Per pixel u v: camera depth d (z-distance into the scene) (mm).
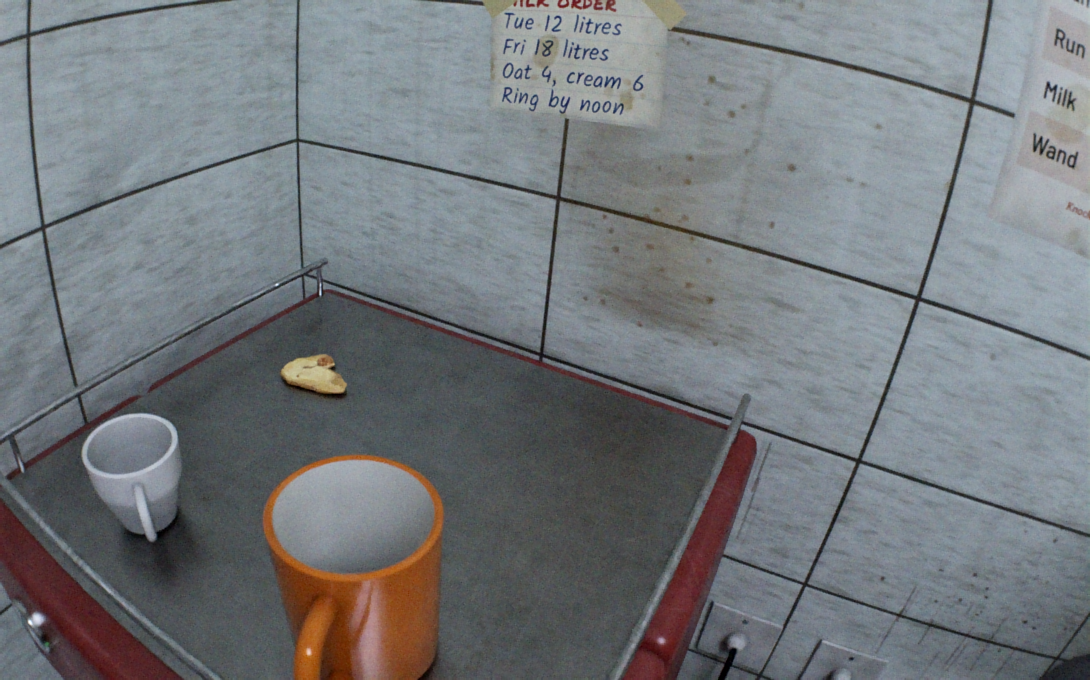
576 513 446
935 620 578
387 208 674
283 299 747
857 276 501
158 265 575
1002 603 538
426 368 579
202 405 499
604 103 536
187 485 423
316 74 649
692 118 511
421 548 283
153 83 507
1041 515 493
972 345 477
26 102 400
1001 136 411
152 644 313
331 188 697
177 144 554
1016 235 431
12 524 359
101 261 515
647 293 586
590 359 638
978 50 396
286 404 514
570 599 383
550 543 421
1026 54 379
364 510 344
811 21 443
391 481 333
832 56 446
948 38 403
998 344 466
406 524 341
